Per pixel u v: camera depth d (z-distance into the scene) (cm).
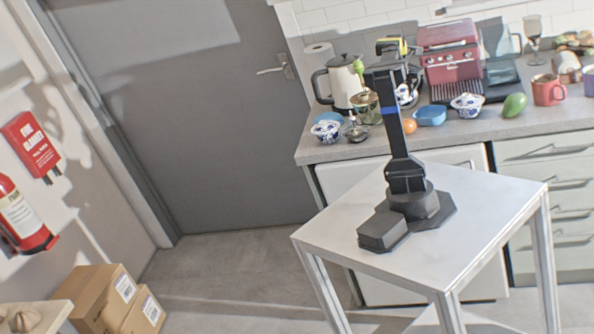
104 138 286.6
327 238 156.1
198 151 295.8
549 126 176.5
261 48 254.0
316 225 162.7
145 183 311.1
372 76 139.5
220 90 271.0
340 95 214.4
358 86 211.7
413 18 223.7
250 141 286.4
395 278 138.4
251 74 262.9
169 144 296.1
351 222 159.5
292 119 274.3
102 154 295.2
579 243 207.7
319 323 246.6
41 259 245.7
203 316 270.1
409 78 174.4
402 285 138.3
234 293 278.8
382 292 235.2
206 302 278.4
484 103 197.7
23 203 217.8
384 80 139.2
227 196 311.7
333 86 214.5
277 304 264.0
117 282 247.6
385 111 142.4
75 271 255.9
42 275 244.6
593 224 201.4
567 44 209.9
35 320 159.5
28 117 246.6
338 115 211.6
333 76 211.5
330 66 210.0
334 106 222.0
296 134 279.3
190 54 261.7
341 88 212.5
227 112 278.0
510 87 196.8
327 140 198.8
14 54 237.0
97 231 284.2
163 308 283.0
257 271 289.0
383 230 144.3
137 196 307.7
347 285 262.7
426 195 147.9
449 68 206.1
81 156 282.5
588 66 182.0
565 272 225.8
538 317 218.5
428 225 148.1
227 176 302.9
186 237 333.9
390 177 149.6
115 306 244.2
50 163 254.7
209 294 283.1
